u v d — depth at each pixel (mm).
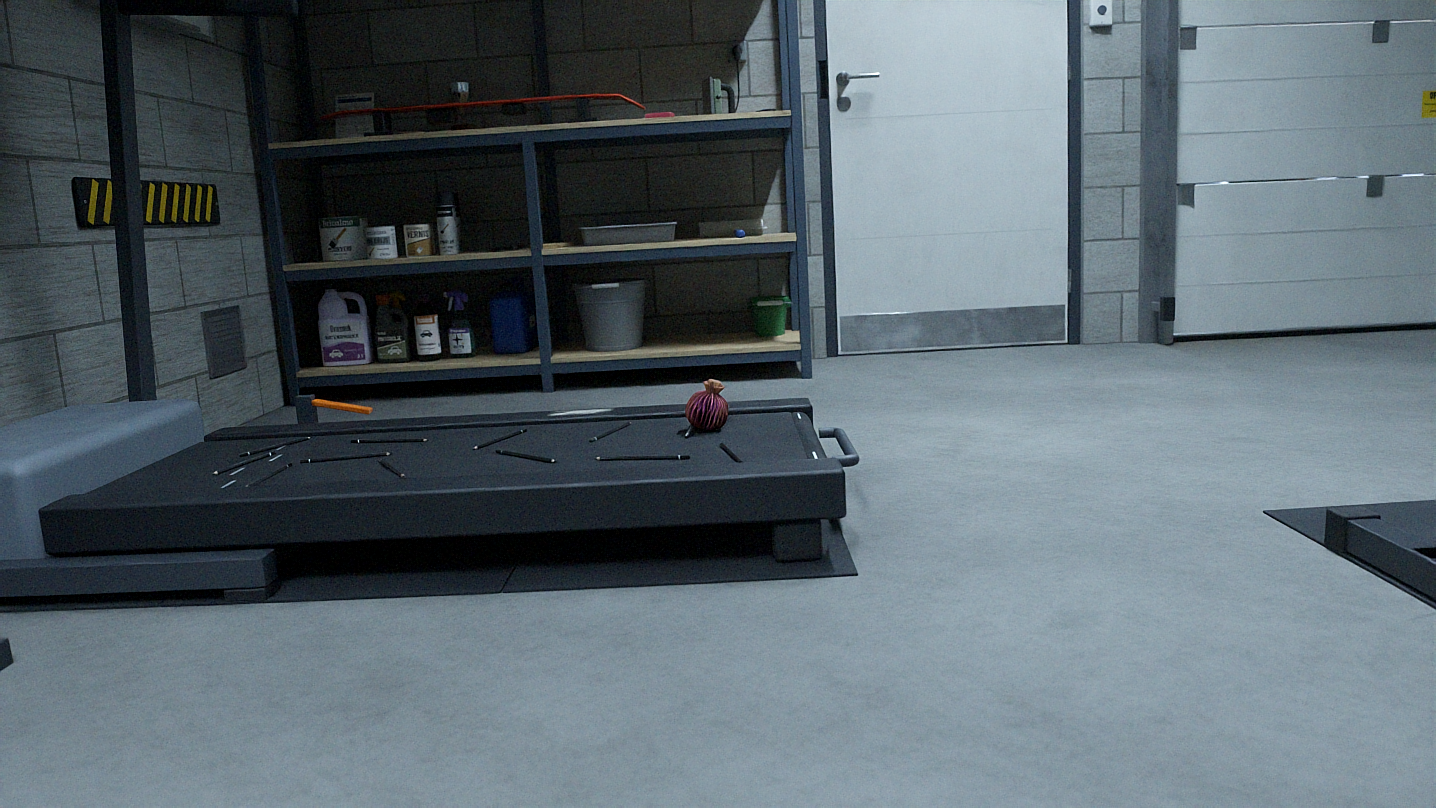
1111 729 1071
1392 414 2428
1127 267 3805
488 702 1218
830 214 3809
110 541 1625
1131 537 1670
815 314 3848
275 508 1612
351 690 1268
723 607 1477
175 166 2837
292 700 1247
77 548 1628
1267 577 1459
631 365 3441
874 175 3785
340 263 3383
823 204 3803
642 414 2151
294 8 2099
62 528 1622
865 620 1401
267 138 3309
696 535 1803
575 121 3353
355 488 1640
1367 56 3594
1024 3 3667
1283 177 3677
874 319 3882
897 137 3759
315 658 1371
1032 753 1035
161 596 1629
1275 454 2129
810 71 3686
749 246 3365
